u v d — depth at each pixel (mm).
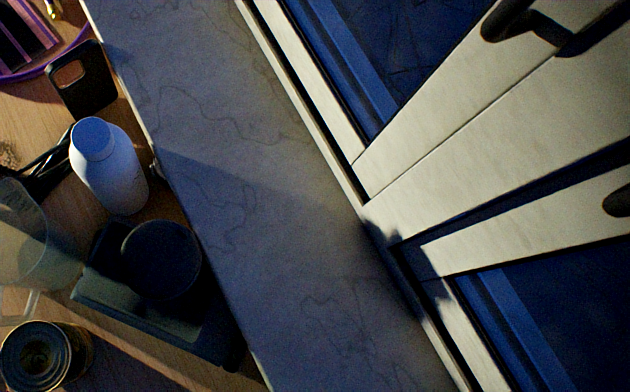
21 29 779
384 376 502
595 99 223
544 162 266
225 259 535
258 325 518
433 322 502
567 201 278
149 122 575
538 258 328
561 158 255
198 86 585
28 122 743
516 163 286
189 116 576
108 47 600
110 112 743
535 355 503
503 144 289
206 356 598
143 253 527
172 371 652
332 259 532
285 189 552
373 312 517
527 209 310
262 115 574
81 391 650
